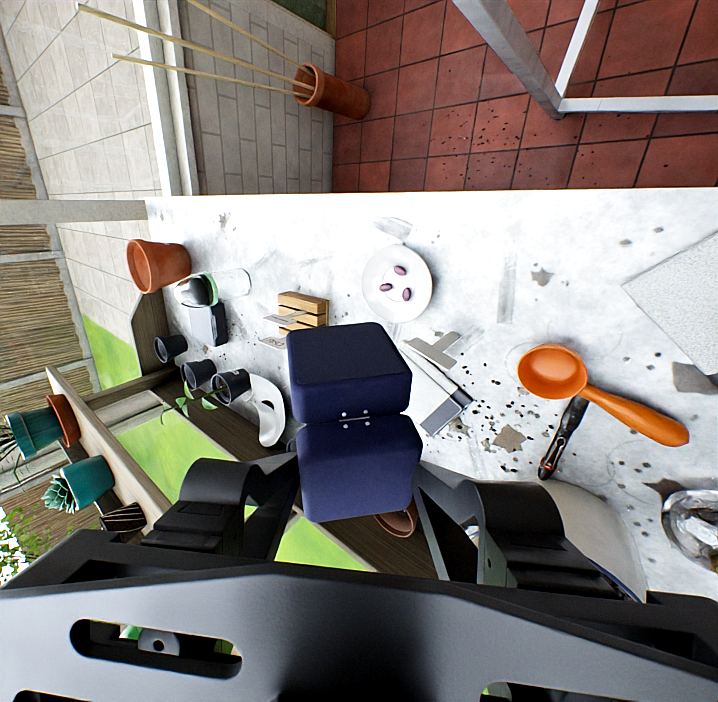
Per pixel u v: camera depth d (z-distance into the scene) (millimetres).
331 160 1499
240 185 1180
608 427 359
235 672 55
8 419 679
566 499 370
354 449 138
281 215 593
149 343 1027
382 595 51
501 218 370
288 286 634
